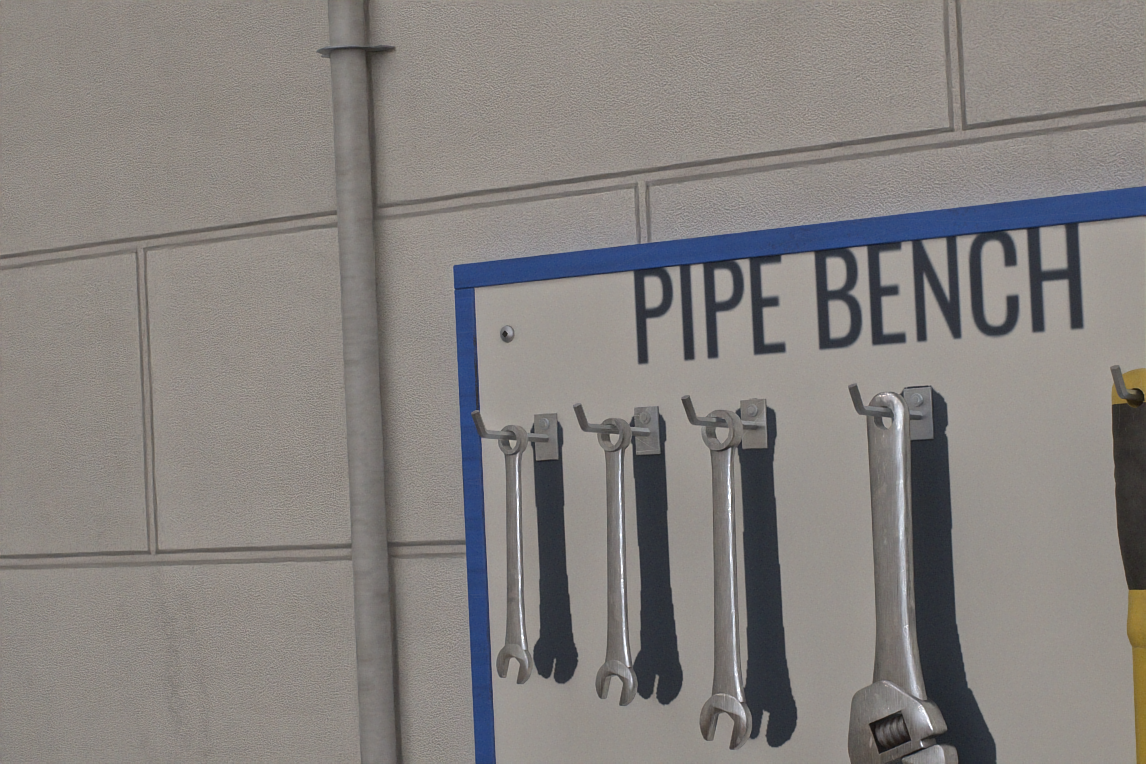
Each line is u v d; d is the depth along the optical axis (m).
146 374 1.747
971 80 1.376
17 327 1.824
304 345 1.661
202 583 1.716
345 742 1.640
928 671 1.370
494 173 1.569
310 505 1.658
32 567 1.814
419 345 1.604
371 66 1.628
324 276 1.651
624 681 1.439
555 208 1.541
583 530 1.506
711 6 1.475
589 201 1.526
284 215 1.672
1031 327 1.335
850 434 1.399
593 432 1.442
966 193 1.378
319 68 1.654
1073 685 1.321
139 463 1.751
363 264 1.605
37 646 1.811
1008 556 1.343
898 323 1.382
